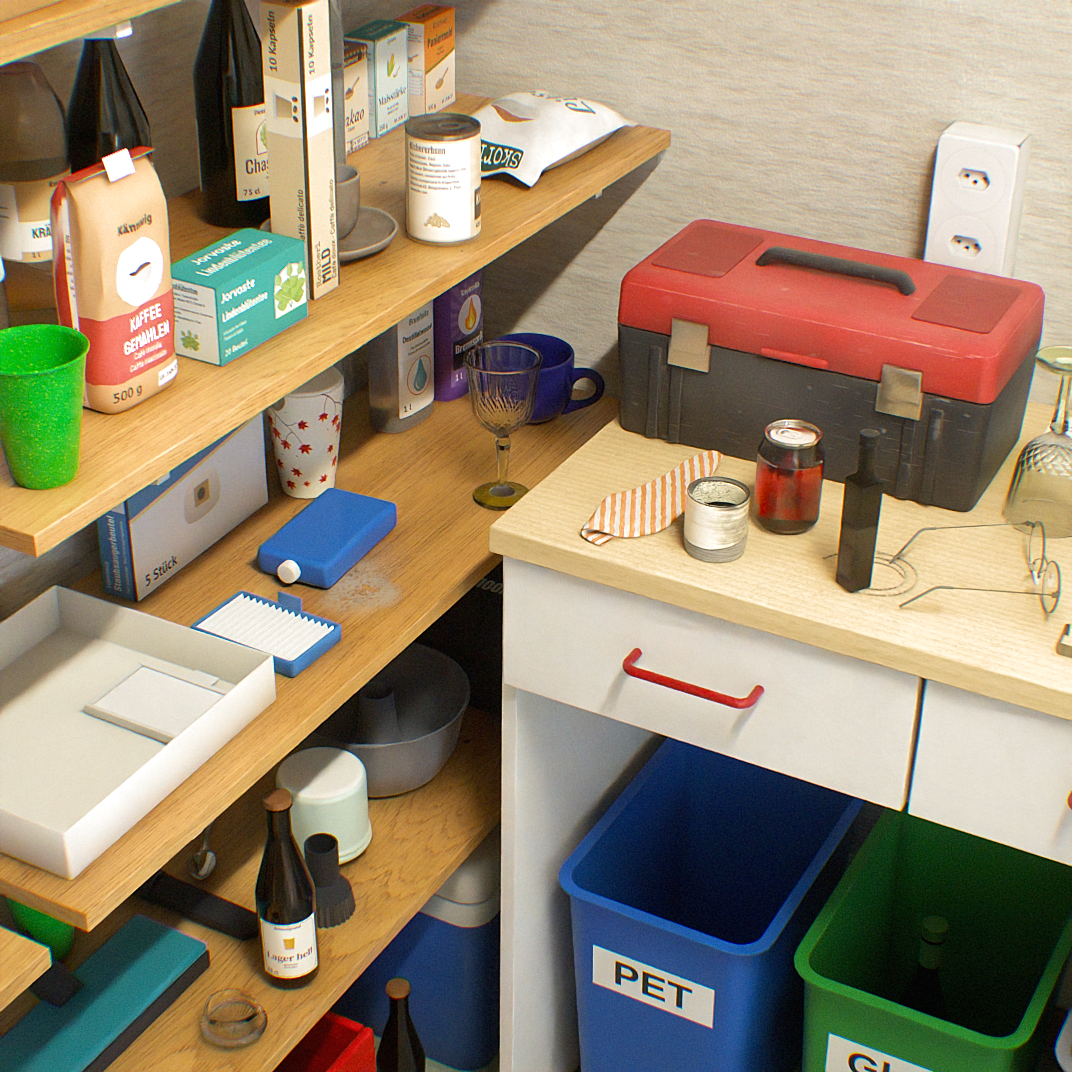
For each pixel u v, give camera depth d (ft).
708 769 7.953
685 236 6.718
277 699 5.898
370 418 7.582
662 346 6.466
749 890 8.101
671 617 5.968
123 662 6.044
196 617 6.298
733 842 8.042
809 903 7.287
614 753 7.513
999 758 5.601
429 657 7.632
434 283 5.828
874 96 6.771
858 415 6.234
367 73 6.868
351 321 5.547
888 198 6.915
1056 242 6.678
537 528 6.114
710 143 7.166
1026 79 6.478
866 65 6.735
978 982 7.710
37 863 5.178
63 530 4.542
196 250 6.012
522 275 7.842
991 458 6.290
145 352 5.003
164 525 6.405
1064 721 5.439
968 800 5.721
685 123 7.180
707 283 6.365
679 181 7.300
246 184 6.101
